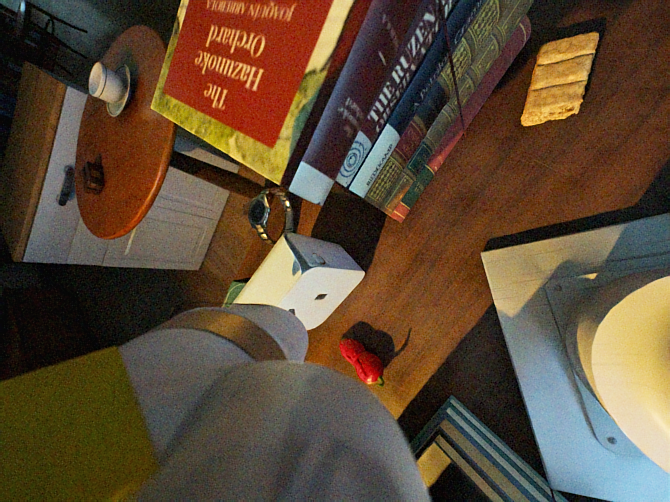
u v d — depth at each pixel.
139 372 0.075
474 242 0.281
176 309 1.944
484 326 0.271
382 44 0.136
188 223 1.635
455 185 0.296
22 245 1.171
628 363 0.158
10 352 2.310
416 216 0.315
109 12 3.018
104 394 0.061
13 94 2.632
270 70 0.160
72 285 3.025
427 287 0.302
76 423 0.053
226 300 0.365
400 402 0.308
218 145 0.182
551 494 0.226
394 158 0.226
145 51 0.784
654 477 0.201
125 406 0.055
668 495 0.198
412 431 0.299
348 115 0.142
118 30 2.865
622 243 0.217
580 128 0.247
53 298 2.770
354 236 0.358
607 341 0.163
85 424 0.052
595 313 0.181
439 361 0.290
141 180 0.746
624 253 0.216
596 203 0.236
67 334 2.515
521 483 0.221
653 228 0.210
